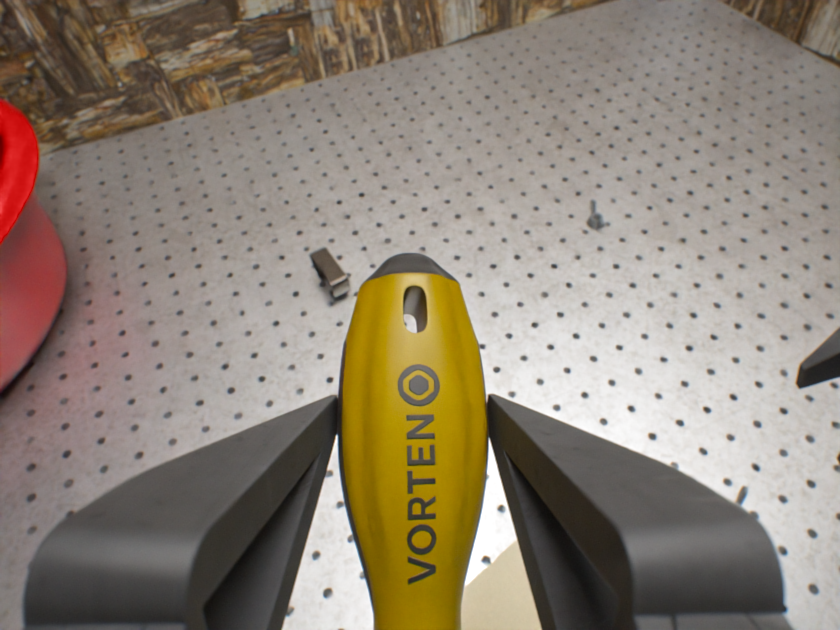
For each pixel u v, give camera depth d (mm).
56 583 65
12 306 425
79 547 67
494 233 544
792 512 374
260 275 523
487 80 709
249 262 534
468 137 639
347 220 564
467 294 499
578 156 610
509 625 338
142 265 540
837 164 585
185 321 494
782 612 69
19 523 391
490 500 387
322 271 486
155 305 506
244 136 658
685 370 443
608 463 93
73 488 405
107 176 623
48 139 642
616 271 508
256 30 649
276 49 675
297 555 113
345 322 486
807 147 604
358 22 692
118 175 623
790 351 450
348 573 362
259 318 492
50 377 464
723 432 410
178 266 535
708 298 486
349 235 551
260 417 433
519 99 681
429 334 130
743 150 605
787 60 709
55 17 561
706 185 573
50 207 595
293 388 448
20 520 392
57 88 608
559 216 555
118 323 495
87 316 502
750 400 425
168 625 66
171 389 452
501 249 531
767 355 448
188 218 575
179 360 469
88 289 521
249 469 90
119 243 557
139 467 412
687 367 445
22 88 594
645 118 647
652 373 443
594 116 653
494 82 710
